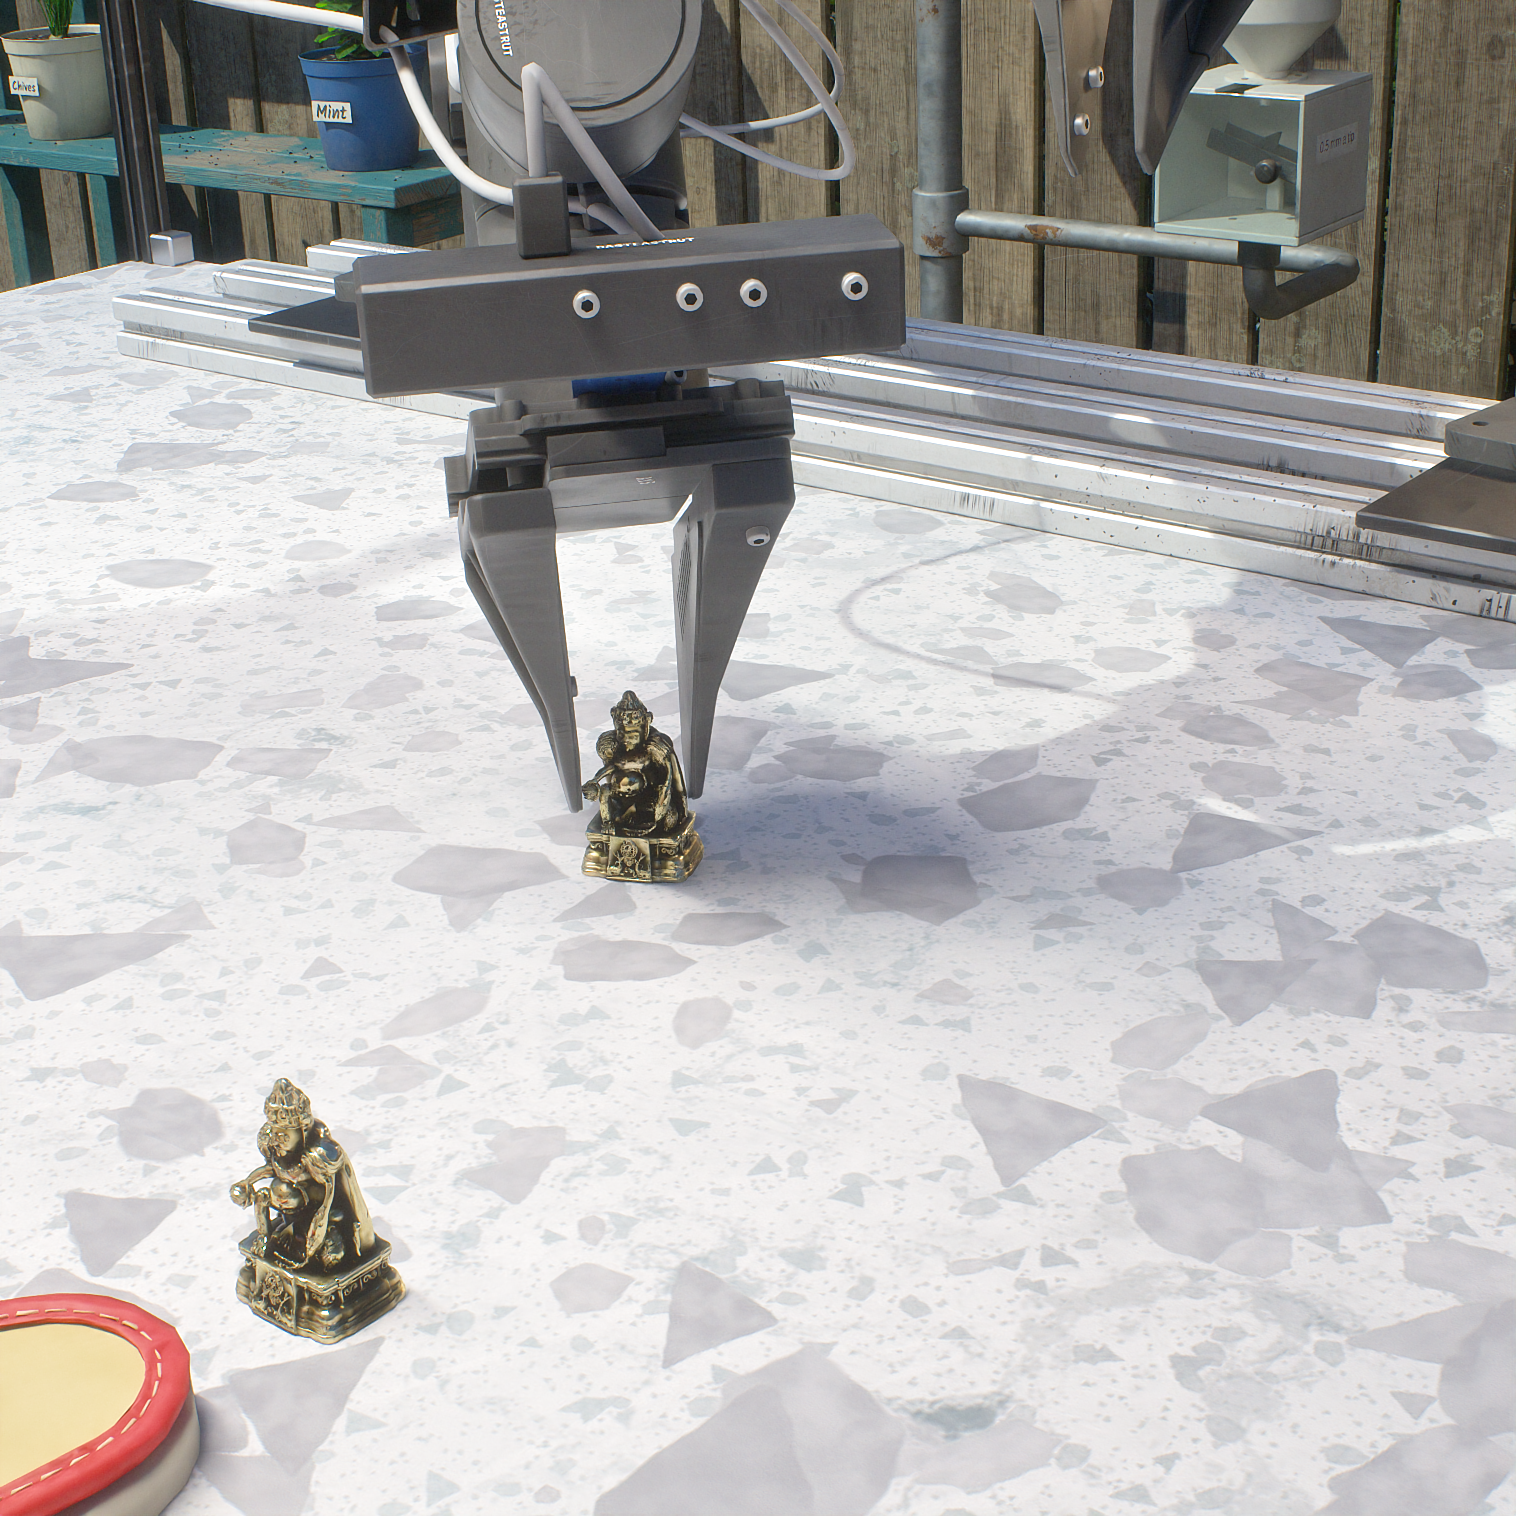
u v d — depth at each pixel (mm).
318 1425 491
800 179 2711
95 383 1252
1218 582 919
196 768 796
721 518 627
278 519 1033
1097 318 2550
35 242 3214
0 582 973
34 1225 560
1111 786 756
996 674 844
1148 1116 584
